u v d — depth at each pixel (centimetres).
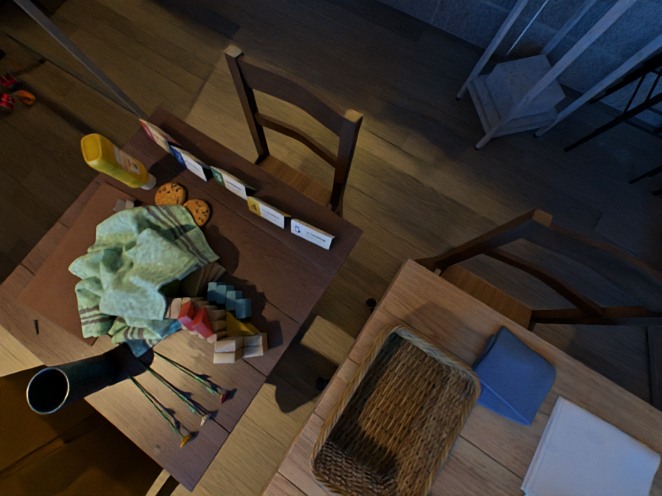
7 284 55.8
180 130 61.8
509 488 44.6
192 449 47.9
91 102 151.2
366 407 47.7
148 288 44.8
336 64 149.6
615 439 45.1
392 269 124.4
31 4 75.2
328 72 148.7
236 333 47.8
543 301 118.7
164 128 62.1
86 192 59.5
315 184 86.4
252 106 68.8
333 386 49.1
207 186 58.5
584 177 129.8
